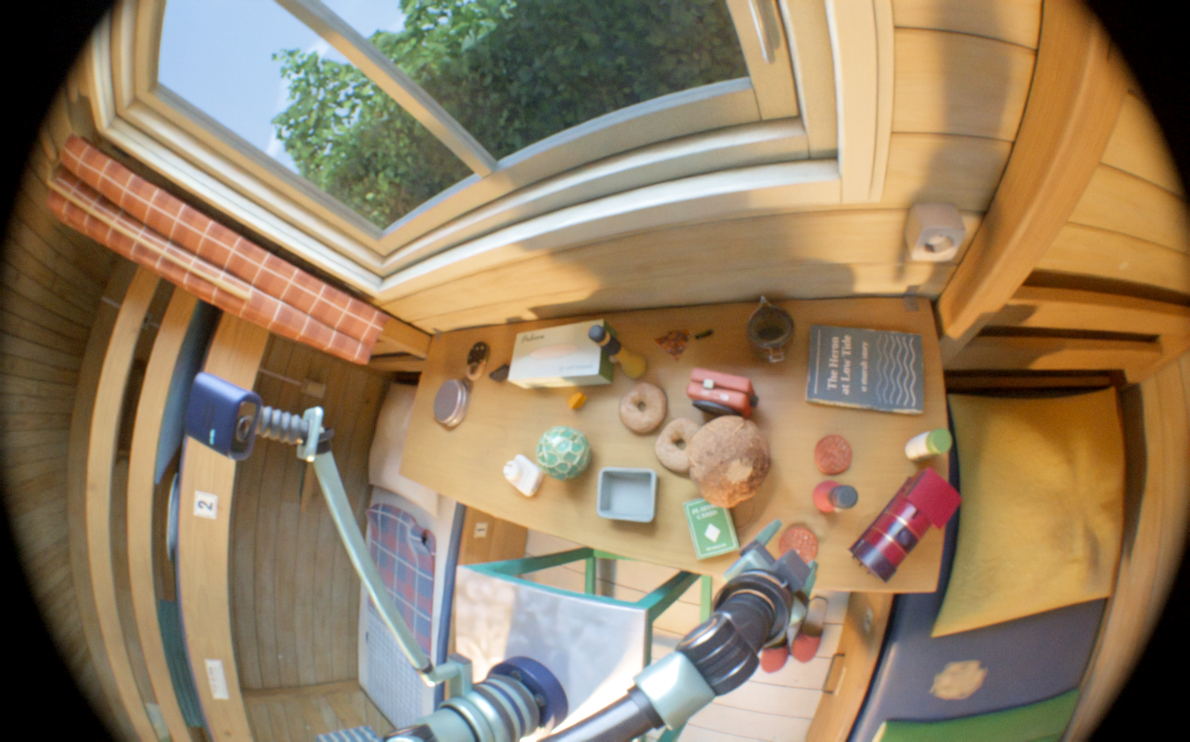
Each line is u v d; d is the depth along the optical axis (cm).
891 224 31.7
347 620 134.6
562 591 57.1
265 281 48.7
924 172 23.0
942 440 28.4
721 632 17.5
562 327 68.6
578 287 64.7
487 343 88.5
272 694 75.0
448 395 84.8
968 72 10.8
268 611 96.3
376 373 164.6
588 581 108.6
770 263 46.7
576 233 42.4
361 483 159.0
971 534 40.2
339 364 151.3
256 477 107.8
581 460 56.5
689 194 33.3
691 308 62.7
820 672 75.2
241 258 42.6
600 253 52.9
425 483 83.8
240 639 76.6
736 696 84.8
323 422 142.5
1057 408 32.5
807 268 45.4
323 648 116.1
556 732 14.0
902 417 39.0
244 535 96.7
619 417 62.7
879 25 11.2
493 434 76.7
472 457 77.8
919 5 8.5
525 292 69.8
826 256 41.6
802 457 45.3
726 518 46.2
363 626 130.4
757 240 42.7
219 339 49.8
